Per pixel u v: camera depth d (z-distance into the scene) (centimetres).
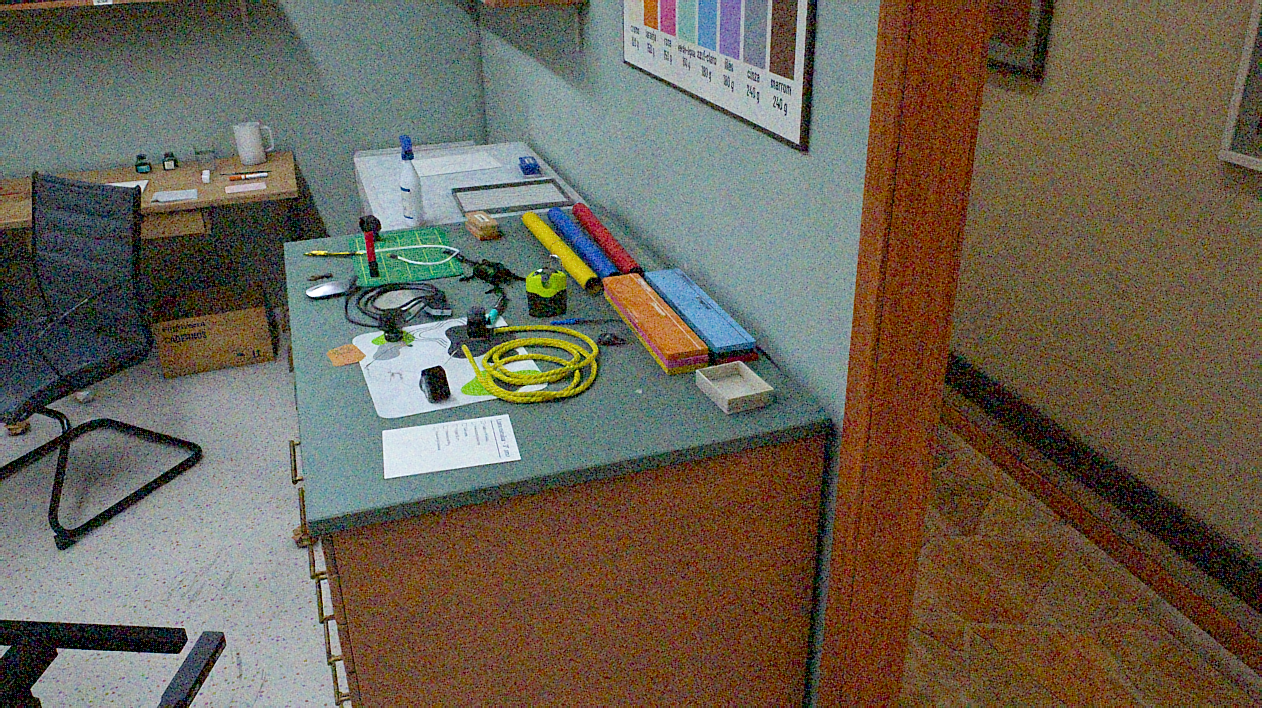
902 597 178.1
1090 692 234.2
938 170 143.3
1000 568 276.8
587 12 268.4
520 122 367.4
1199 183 234.7
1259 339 225.6
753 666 186.9
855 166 151.2
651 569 168.9
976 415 332.2
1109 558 279.8
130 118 385.4
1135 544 272.0
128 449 341.9
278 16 388.1
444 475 152.4
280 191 355.5
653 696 181.4
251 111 399.0
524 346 193.5
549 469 153.5
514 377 180.1
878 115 140.8
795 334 179.3
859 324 154.8
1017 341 306.6
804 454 169.7
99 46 372.0
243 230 416.8
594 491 158.4
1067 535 289.9
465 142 426.8
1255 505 233.1
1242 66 216.4
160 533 297.4
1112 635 251.6
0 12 357.0
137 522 302.7
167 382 387.3
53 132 378.5
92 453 339.6
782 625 184.9
